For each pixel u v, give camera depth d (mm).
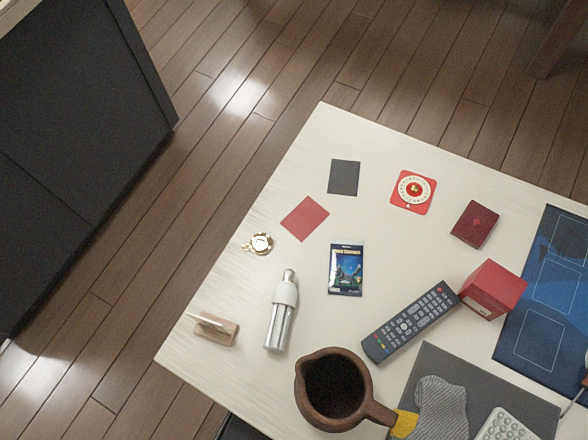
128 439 1409
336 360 723
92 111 1404
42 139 1278
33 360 1547
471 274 777
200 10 2269
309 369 712
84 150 1446
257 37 2149
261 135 1888
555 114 1807
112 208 1773
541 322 753
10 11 1005
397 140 943
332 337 775
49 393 1493
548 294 773
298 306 804
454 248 827
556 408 693
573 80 1873
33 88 1182
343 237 856
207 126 1935
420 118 1857
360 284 808
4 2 993
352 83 1971
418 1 2162
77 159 1436
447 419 693
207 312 814
